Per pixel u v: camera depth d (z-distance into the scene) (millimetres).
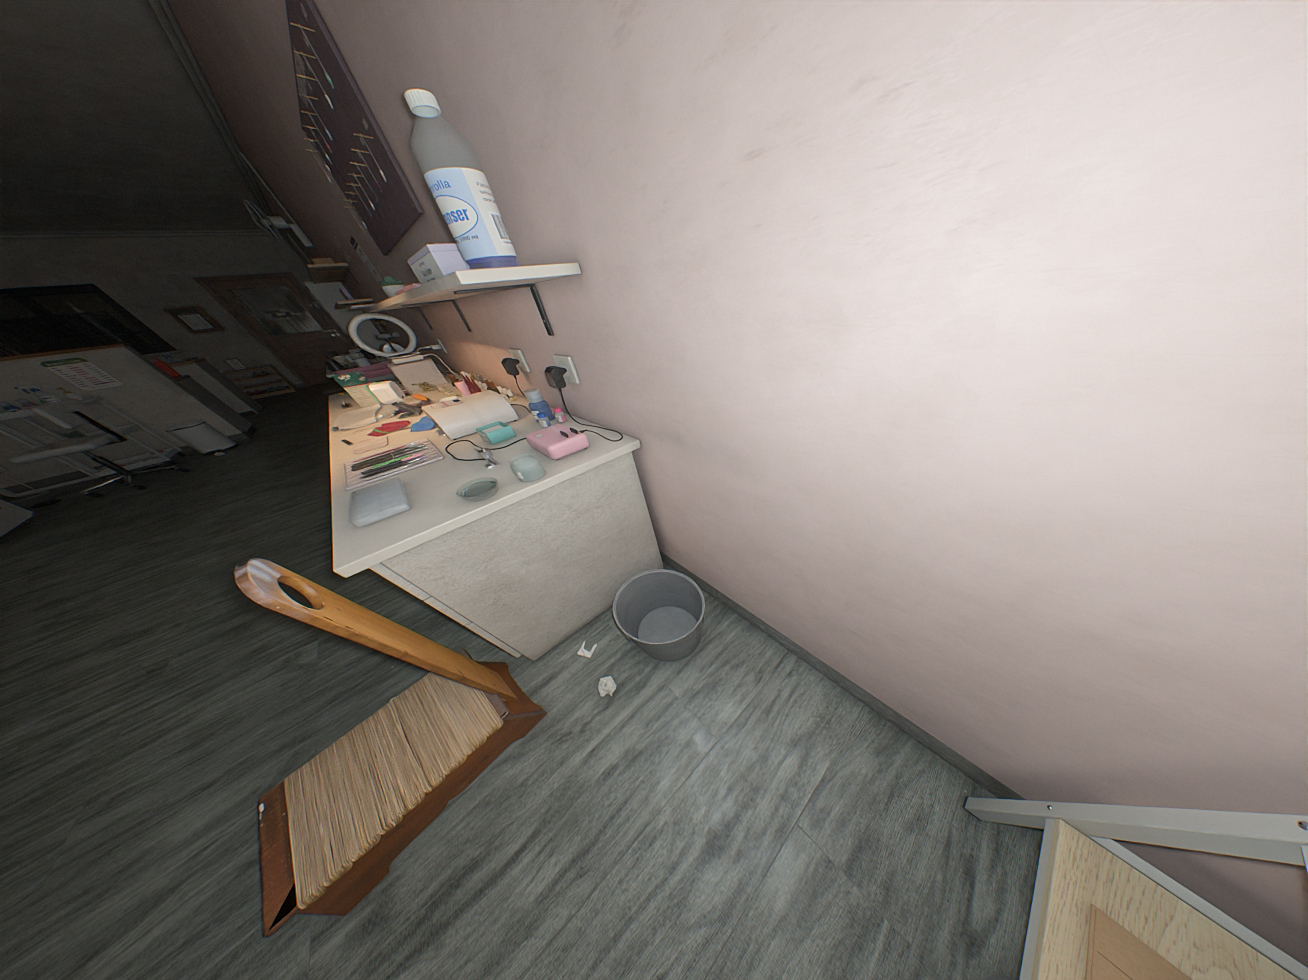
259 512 1925
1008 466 290
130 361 2640
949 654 481
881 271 270
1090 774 433
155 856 677
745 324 387
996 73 183
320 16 618
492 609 741
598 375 712
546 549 760
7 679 1095
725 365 446
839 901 540
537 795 695
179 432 2807
